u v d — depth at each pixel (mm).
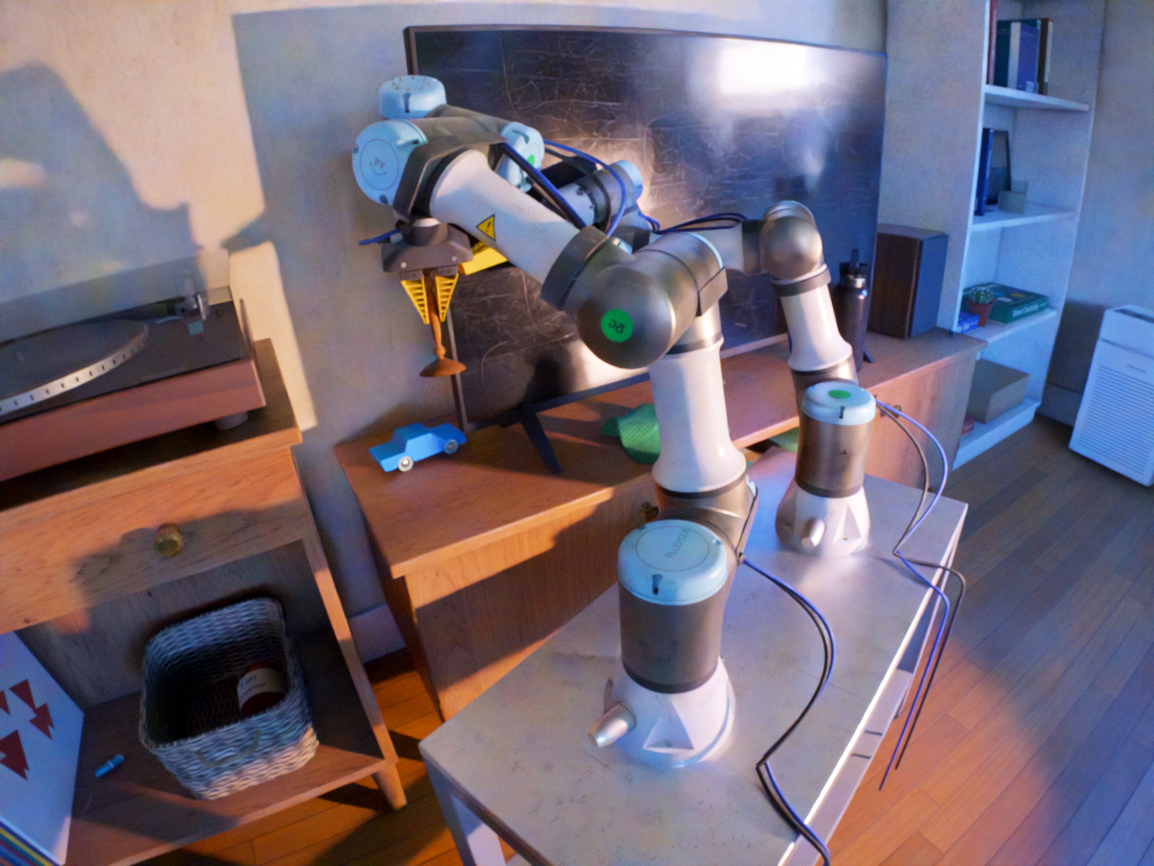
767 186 1056
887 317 1377
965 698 1059
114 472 539
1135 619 1152
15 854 638
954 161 1330
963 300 1805
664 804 495
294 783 831
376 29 870
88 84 701
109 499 543
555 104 814
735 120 971
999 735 972
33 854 651
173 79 757
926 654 1172
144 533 572
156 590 951
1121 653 1078
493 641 893
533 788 518
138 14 699
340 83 876
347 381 1057
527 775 530
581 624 704
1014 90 1302
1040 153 1733
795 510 794
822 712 565
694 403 533
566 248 421
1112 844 749
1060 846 766
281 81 833
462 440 1006
